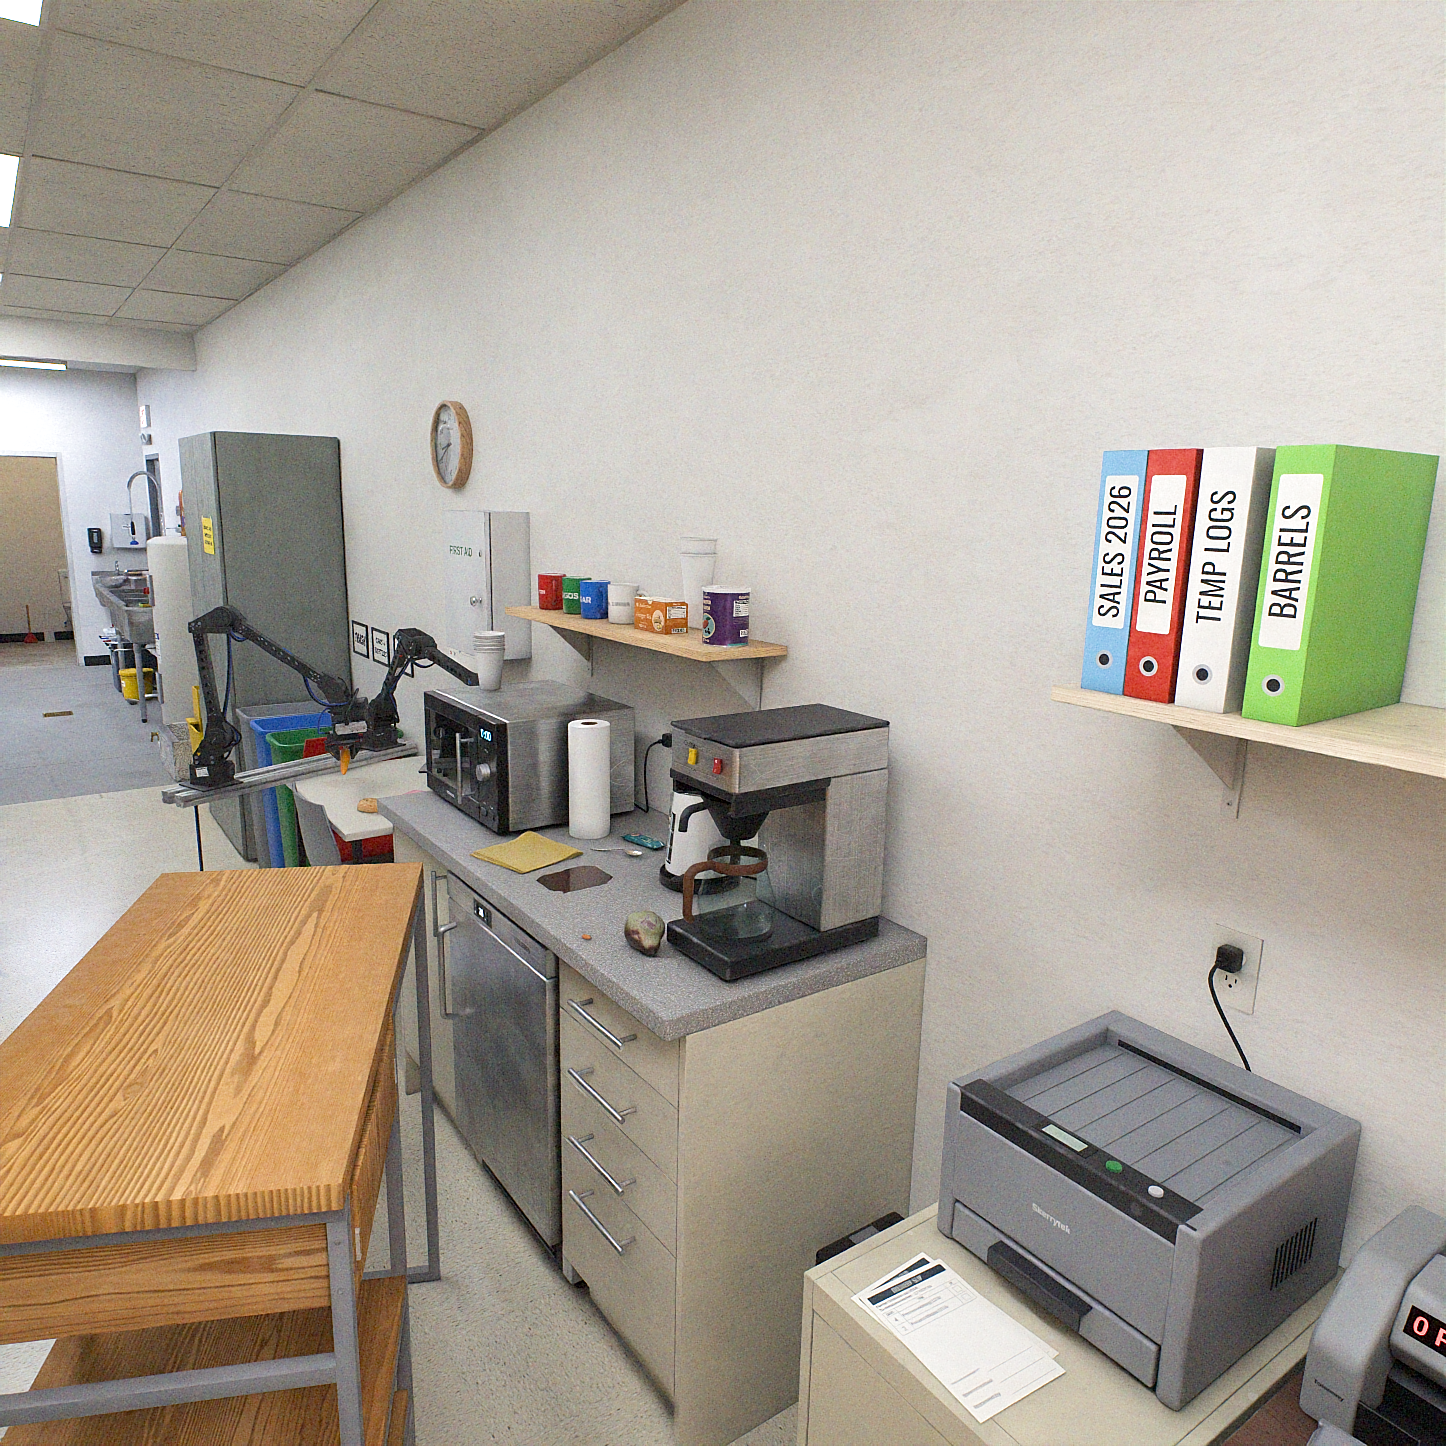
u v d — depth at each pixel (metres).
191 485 4.979
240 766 4.810
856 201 1.949
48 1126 1.222
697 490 2.475
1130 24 1.475
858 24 1.899
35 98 2.973
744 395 2.289
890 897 2.073
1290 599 1.102
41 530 11.643
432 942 2.693
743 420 2.301
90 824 5.414
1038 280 1.643
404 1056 3.010
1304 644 1.095
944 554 1.863
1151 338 1.499
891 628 1.992
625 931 1.894
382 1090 1.443
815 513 2.137
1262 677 1.134
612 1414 1.990
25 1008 3.490
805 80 2.027
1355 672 1.177
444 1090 2.740
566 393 2.957
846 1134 1.963
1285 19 1.308
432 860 2.625
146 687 8.608
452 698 2.752
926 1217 1.491
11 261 5.135
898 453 1.929
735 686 2.316
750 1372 1.929
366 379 4.386
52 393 9.661
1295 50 1.302
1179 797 1.538
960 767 1.885
